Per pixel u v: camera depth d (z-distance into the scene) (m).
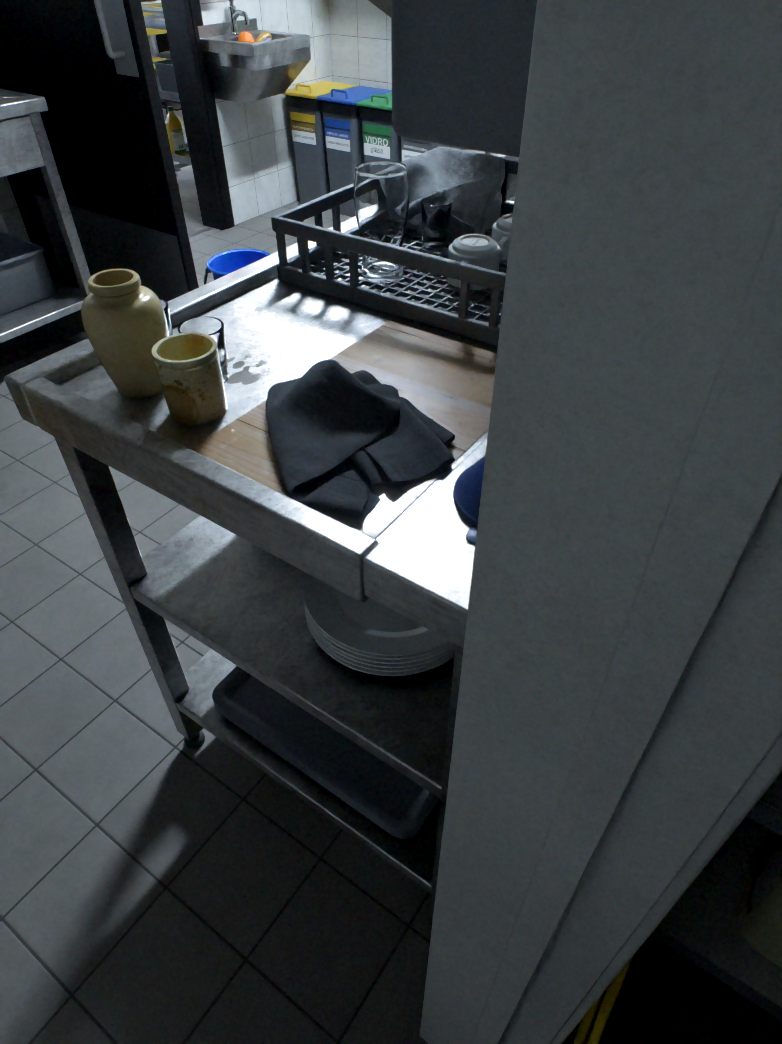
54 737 1.440
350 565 0.611
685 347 0.211
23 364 2.630
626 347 0.222
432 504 0.648
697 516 0.229
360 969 1.124
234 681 1.277
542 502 0.281
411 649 0.891
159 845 1.274
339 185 3.823
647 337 0.216
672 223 0.193
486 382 0.853
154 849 1.268
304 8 3.621
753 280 0.179
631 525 0.262
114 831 1.293
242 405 0.815
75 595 1.740
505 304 0.239
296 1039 1.054
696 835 0.350
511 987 0.625
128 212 2.581
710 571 0.238
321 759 1.172
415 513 0.639
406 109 0.245
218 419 0.793
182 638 1.637
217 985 1.108
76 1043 1.051
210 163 3.509
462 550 0.602
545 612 0.319
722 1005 1.088
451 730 0.718
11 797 1.343
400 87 0.242
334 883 1.224
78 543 1.883
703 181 0.183
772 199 0.176
